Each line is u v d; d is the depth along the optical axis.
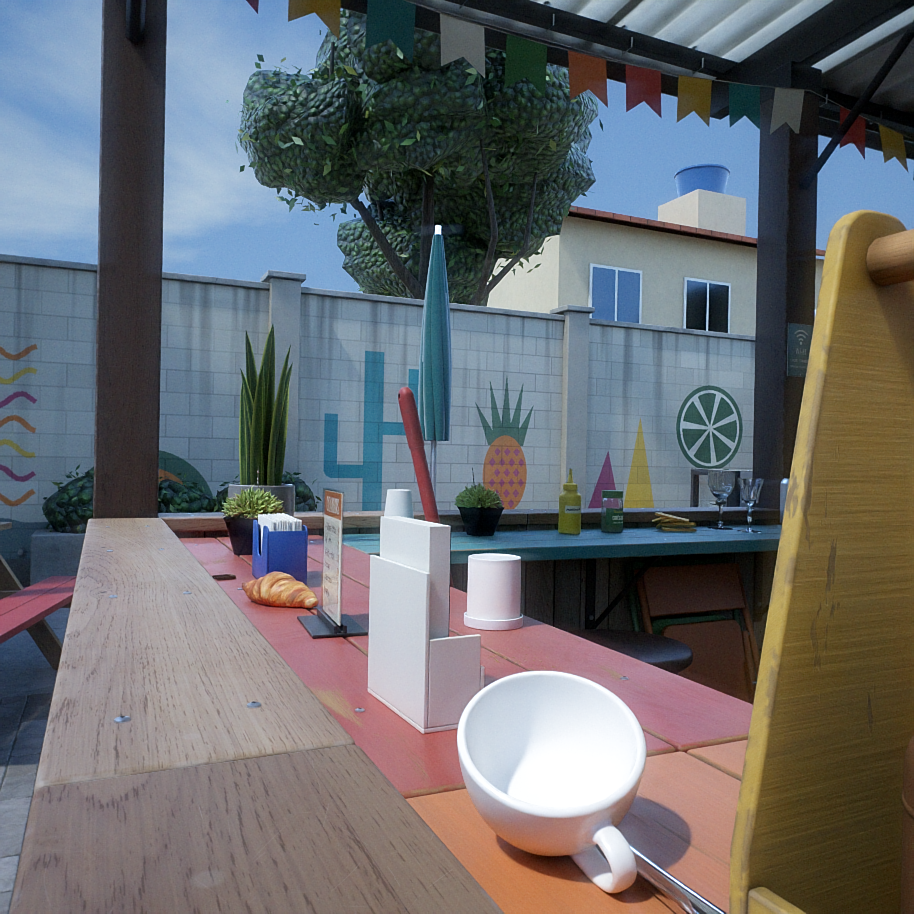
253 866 0.297
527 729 0.456
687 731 0.601
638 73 2.395
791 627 0.269
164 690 0.514
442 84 8.293
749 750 0.269
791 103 2.669
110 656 0.596
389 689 0.641
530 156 9.955
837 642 0.280
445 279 4.949
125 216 1.824
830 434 0.277
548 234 11.310
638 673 0.762
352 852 0.309
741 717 0.637
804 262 2.722
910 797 0.249
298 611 1.031
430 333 4.897
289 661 0.781
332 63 9.236
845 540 0.281
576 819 0.368
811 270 2.736
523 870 0.393
